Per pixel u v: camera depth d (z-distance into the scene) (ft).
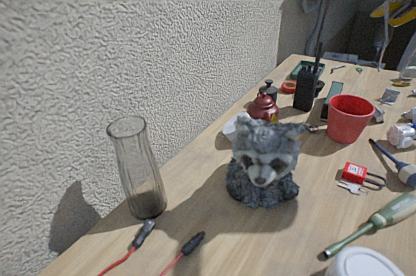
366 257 1.279
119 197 2.060
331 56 5.534
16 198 1.403
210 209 1.801
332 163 2.085
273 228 1.660
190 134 2.607
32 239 1.555
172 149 2.437
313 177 1.980
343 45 8.124
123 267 1.513
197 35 2.218
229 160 2.179
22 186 1.408
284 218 1.713
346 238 1.524
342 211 1.728
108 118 1.737
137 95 1.880
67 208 1.691
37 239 1.582
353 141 2.238
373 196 1.807
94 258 1.565
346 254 1.293
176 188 1.969
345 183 1.903
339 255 1.302
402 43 8.149
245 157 1.465
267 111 2.453
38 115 1.361
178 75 2.178
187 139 2.591
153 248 1.598
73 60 1.423
